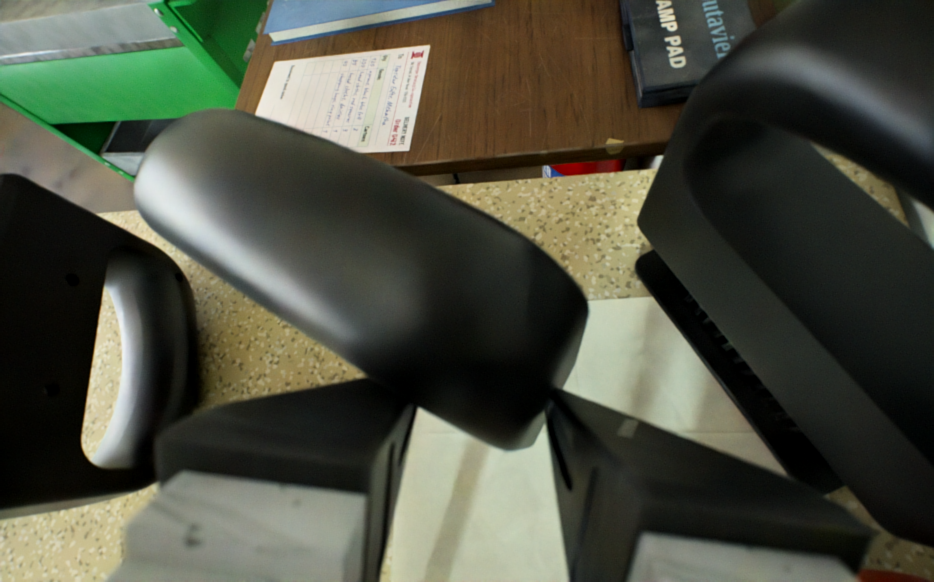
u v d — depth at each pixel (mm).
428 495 184
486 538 172
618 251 206
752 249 116
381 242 68
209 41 727
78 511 219
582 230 214
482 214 76
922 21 64
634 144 250
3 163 1971
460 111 289
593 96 269
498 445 80
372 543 53
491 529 173
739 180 122
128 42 740
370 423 58
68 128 1092
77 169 1824
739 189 122
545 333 74
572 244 213
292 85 340
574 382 187
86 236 182
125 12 674
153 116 933
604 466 58
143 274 219
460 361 67
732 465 59
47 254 164
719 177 122
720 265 128
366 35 343
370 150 294
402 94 308
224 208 77
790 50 78
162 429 194
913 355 99
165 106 892
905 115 65
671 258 154
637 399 179
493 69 297
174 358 215
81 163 1834
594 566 57
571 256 210
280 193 74
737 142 116
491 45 307
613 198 217
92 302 176
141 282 220
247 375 227
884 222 111
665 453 61
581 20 296
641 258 197
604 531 55
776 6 288
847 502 151
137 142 1262
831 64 72
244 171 78
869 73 68
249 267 76
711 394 174
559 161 270
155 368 211
